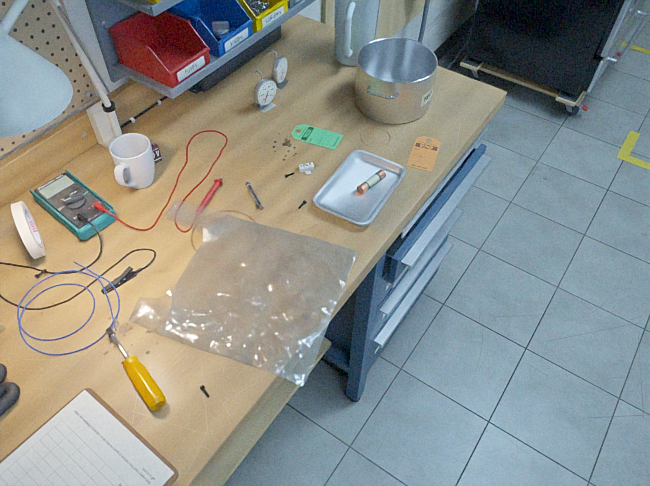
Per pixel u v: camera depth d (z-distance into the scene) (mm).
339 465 1746
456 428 1828
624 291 2191
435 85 1511
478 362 1983
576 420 1854
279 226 1177
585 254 2307
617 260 2290
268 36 1592
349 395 1857
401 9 2446
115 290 1053
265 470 1733
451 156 1328
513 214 2444
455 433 1818
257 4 1456
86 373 956
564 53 2637
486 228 2389
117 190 1237
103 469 851
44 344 990
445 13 2966
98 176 1264
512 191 2535
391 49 1454
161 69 1215
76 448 871
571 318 2107
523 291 2183
